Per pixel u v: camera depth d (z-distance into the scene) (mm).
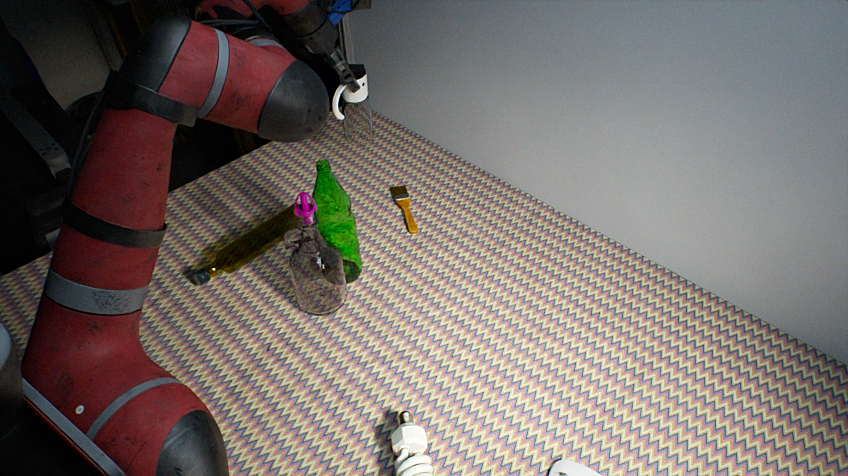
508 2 1205
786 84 913
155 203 667
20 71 1916
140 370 666
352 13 1589
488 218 1393
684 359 1097
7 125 1767
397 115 1678
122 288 672
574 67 1170
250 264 1299
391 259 1301
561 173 1339
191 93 641
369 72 1670
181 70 630
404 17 1450
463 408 1033
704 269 1194
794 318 1107
